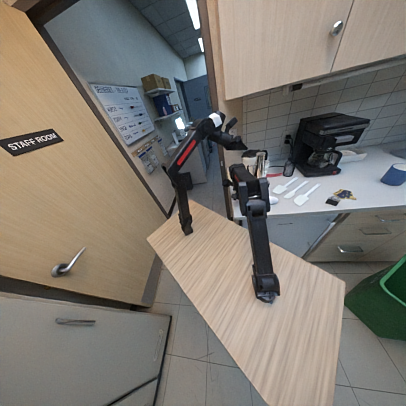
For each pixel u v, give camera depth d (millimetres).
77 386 399
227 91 541
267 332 369
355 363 712
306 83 566
